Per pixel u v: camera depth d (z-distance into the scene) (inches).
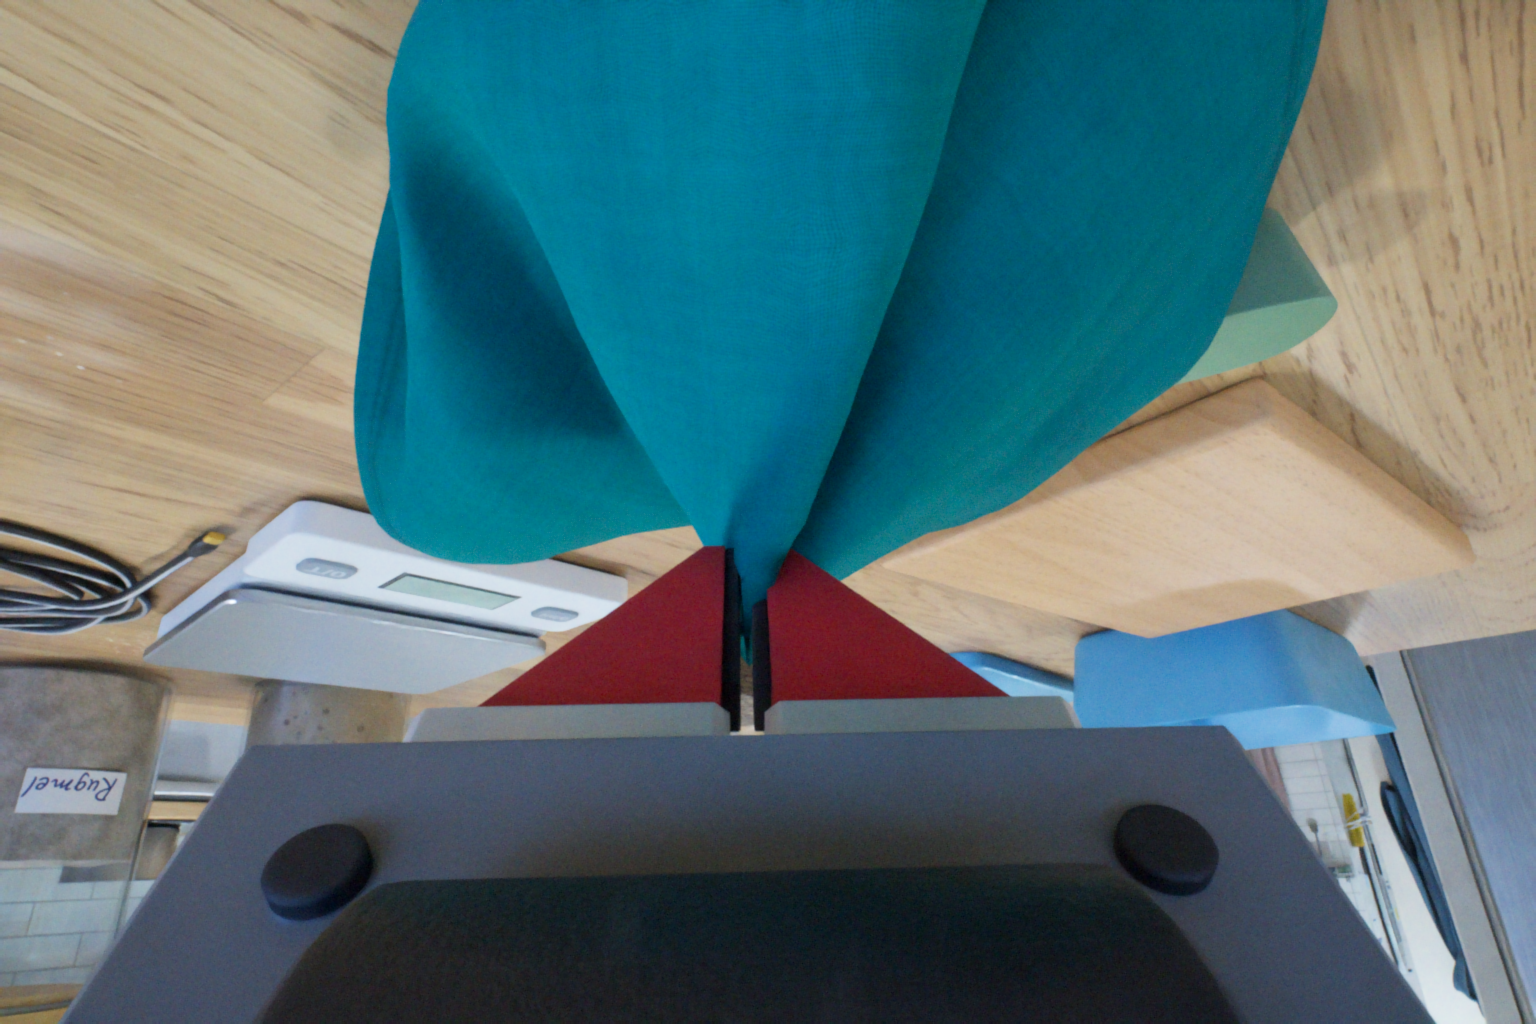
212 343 8.83
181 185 6.85
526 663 22.44
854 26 3.29
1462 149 7.02
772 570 4.28
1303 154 7.01
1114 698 20.44
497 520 6.56
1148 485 11.42
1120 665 20.64
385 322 7.09
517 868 2.13
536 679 3.61
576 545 7.38
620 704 3.34
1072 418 5.91
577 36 4.03
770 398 3.98
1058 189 4.59
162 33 5.63
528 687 3.56
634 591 17.10
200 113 6.22
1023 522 12.49
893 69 3.37
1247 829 2.25
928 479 4.75
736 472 4.33
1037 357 4.81
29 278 7.80
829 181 3.52
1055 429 5.81
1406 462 12.76
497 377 5.87
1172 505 12.11
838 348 3.79
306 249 7.59
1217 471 11.08
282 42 5.73
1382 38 6.03
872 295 3.74
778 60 3.44
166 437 10.61
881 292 3.78
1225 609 17.45
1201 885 2.07
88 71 5.87
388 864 2.14
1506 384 10.69
